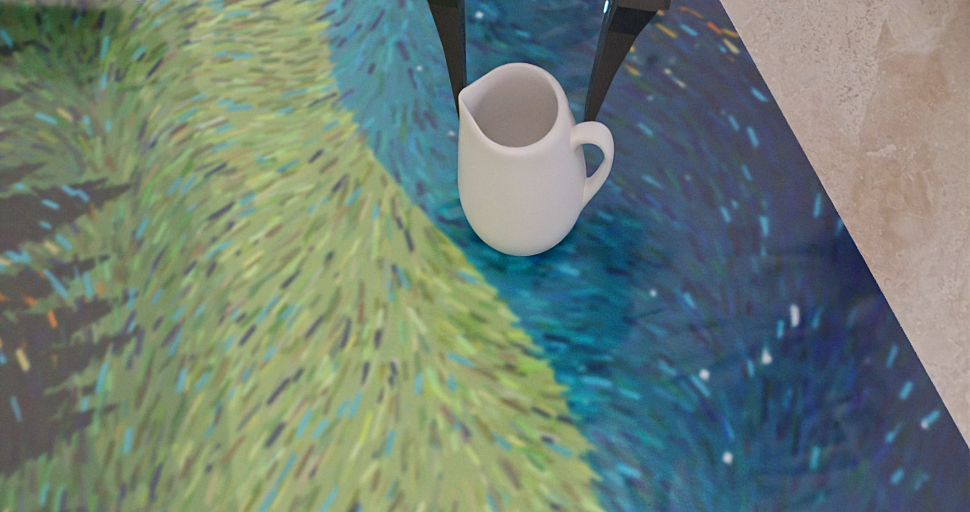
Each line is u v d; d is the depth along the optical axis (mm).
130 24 768
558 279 657
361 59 744
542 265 662
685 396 618
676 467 598
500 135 684
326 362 637
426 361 635
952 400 611
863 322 636
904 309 639
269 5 771
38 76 748
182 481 606
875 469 593
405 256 669
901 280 649
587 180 652
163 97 735
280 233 680
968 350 626
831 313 639
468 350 637
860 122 704
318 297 658
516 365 631
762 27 745
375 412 621
